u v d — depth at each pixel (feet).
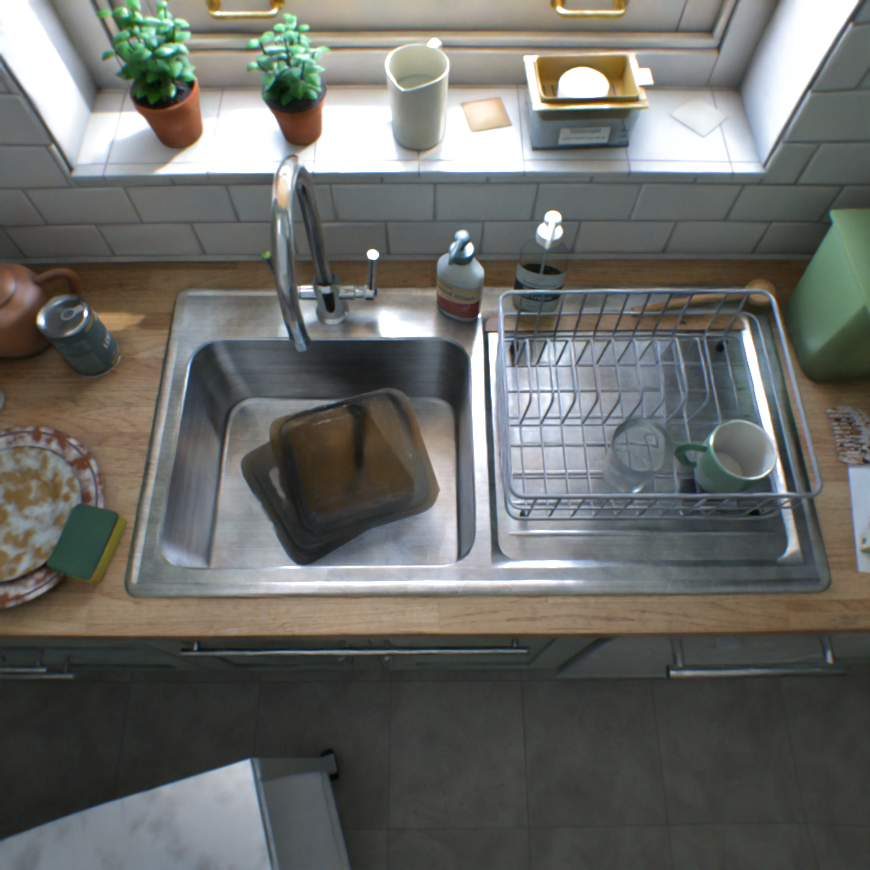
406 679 5.657
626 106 2.969
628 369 3.429
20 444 3.187
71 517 2.994
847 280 2.926
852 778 5.336
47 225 3.480
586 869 5.090
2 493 3.106
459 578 2.975
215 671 5.687
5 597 2.885
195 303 3.572
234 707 5.571
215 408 3.753
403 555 3.597
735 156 3.200
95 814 2.781
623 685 5.633
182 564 3.156
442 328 3.508
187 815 2.780
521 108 3.327
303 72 2.944
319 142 3.235
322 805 4.634
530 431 3.289
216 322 3.524
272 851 2.796
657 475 3.116
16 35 2.767
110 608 2.934
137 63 2.772
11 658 4.796
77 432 3.277
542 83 3.171
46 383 3.388
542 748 5.440
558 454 3.239
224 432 3.873
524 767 5.384
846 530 3.068
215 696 5.606
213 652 3.190
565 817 5.236
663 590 2.948
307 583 2.967
